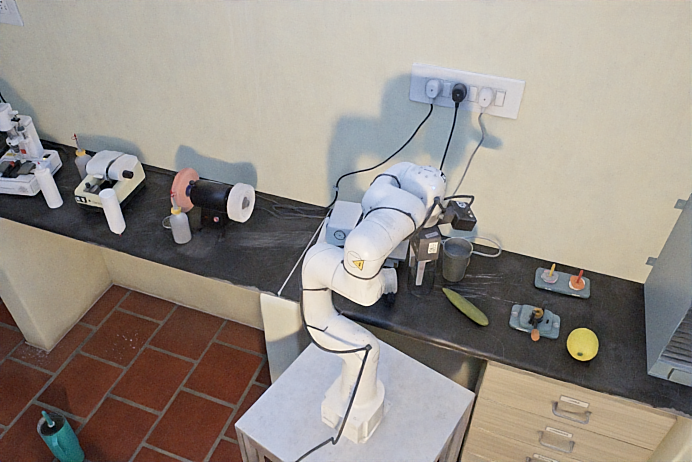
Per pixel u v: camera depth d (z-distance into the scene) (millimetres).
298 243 1821
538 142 1533
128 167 1939
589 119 1445
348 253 1008
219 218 1816
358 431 1274
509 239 1772
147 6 1701
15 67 2071
